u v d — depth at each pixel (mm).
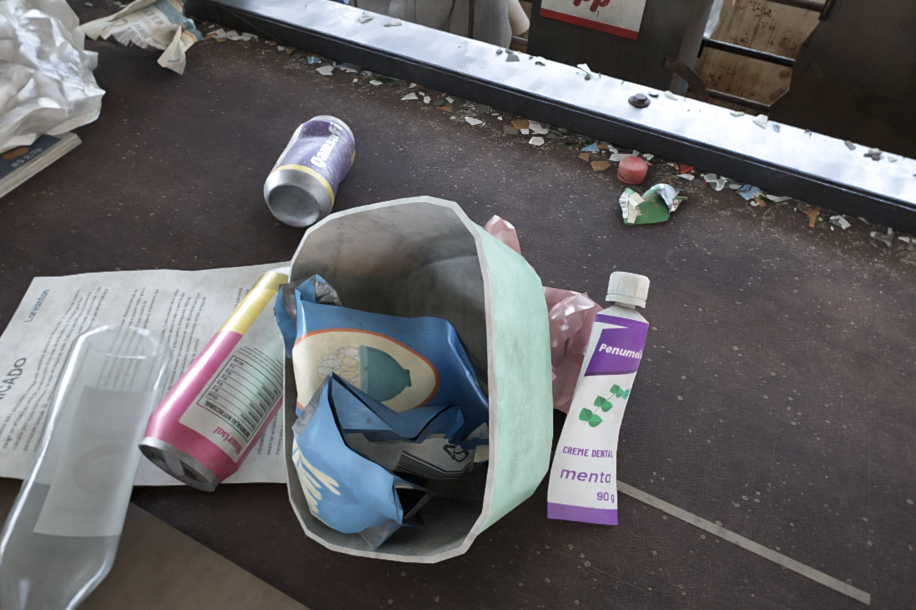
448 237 432
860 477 497
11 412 483
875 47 1944
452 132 797
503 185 728
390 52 857
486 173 742
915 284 647
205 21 972
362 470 353
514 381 373
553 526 460
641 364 563
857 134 2114
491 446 337
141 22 842
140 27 833
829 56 2013
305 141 671
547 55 1830
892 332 601
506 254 398
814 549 457
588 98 796
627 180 739
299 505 399
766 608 428
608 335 443
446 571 436
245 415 435
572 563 443
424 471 396
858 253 675
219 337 458
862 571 448
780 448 512
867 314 616
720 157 740
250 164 735
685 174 753
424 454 399
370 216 398
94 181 702
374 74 885
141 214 669
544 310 431
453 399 430
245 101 825
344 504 362
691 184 742
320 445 355
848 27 1944
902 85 1972
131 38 822
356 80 868
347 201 697
